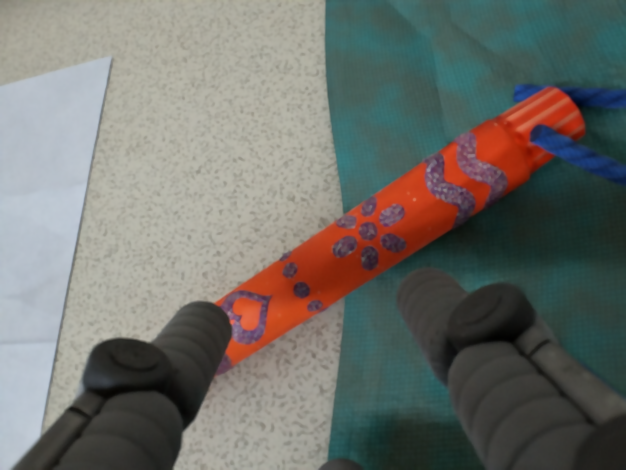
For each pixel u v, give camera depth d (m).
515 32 0.181
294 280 0.153
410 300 0.111
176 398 0.090
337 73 0.200
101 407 0.077
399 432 0.147
